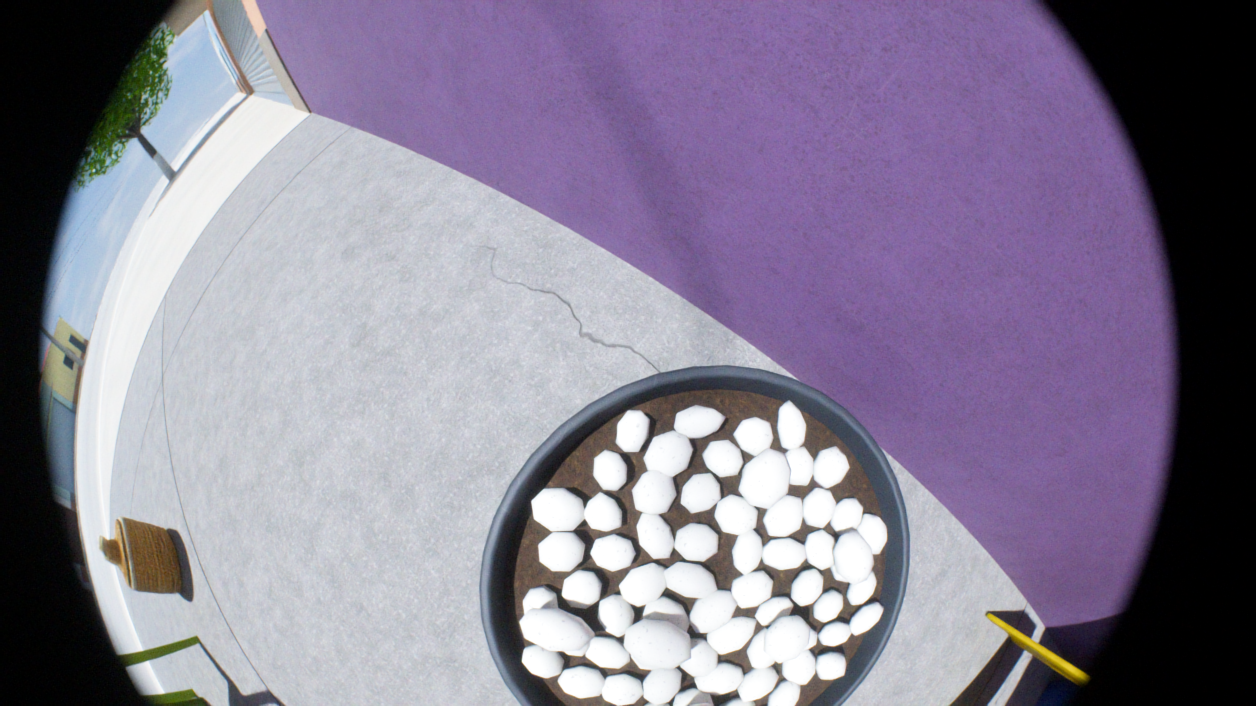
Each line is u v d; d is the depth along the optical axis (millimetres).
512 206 592
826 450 295
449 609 371
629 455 319
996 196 112
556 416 460
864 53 116
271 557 376
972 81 71
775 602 252
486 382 478
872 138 164
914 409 321
